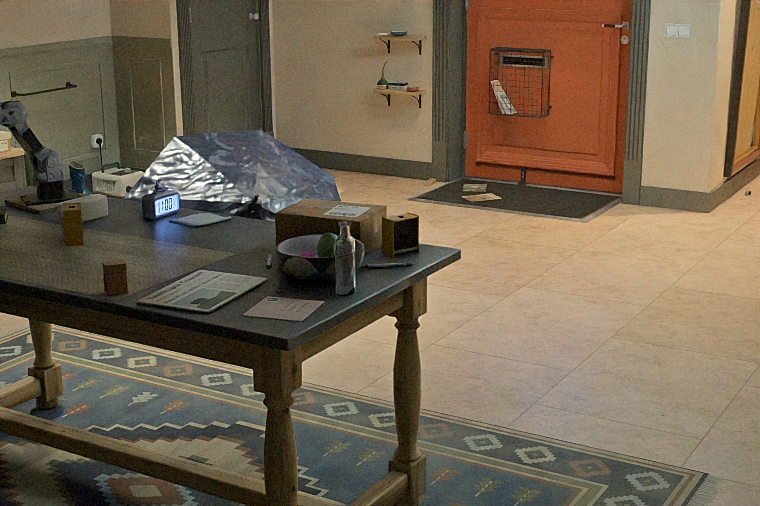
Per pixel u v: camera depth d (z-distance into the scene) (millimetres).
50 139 7191
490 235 6430
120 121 7660
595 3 7119
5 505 3478
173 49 7305
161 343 2929
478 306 5252
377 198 7304
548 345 4766
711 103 6733
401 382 3318
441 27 7469
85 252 3279
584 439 3903
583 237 6376
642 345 4758
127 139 7667
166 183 5020
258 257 3220
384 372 4494
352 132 8035
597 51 7190
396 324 3295
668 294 5400
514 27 7437
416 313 3256
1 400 3959
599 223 6666
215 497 3517
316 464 3725
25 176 6551
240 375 4460
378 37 7580
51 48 7079
